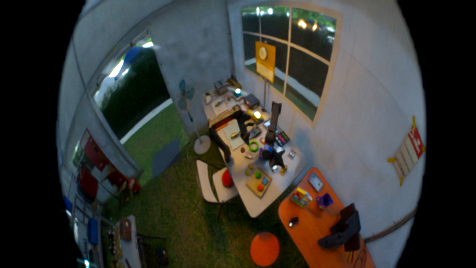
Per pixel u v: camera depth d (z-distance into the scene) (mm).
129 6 456
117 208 1235
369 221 326
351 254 332
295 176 931
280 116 1320
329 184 808
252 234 1258
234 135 1227
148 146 2367
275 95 1262
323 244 498
